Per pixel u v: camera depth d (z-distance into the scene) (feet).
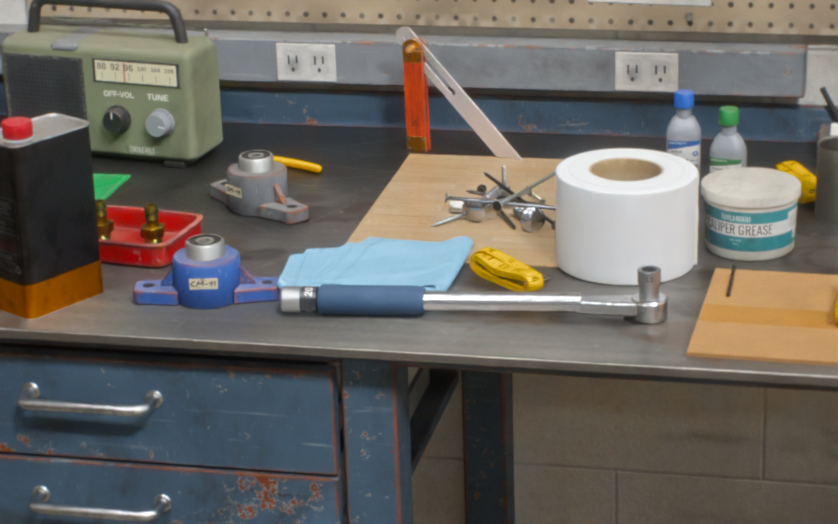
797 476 9.773
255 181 8.427
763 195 7.762
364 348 7.207
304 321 7.446
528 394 9.924
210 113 9.108
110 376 7.601
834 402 9.609
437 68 9.050
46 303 7.565
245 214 8.485
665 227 7.606
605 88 9.165
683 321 7.335
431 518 10.261
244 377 7.485
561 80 9.196
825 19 8.958
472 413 9.617
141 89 9.006
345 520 7.891
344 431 7.519
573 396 9.878
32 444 7.770
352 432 7.505
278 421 7.517
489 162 9.012
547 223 8.283
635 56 9.078
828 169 8.136
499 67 9.236
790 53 8.944
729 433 9.772
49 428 7.731
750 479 9.829
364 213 8.480
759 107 9.129
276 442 7.547
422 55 9.045
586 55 9.133
